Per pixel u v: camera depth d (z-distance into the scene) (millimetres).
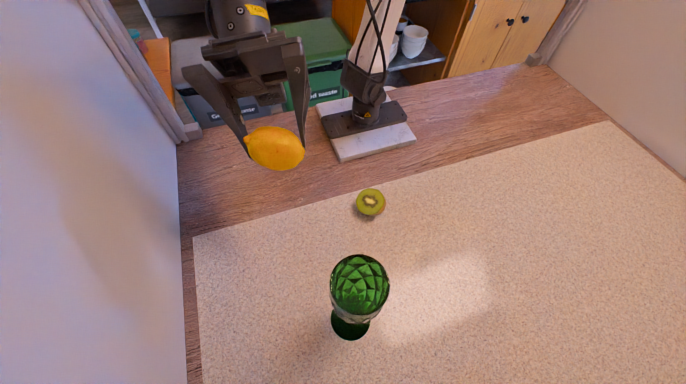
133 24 2553
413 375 411
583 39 740
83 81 358
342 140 639
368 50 500
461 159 639
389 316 453
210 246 510
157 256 419
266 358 418
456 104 741
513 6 1374
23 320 204
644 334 448
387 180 602
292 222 540
